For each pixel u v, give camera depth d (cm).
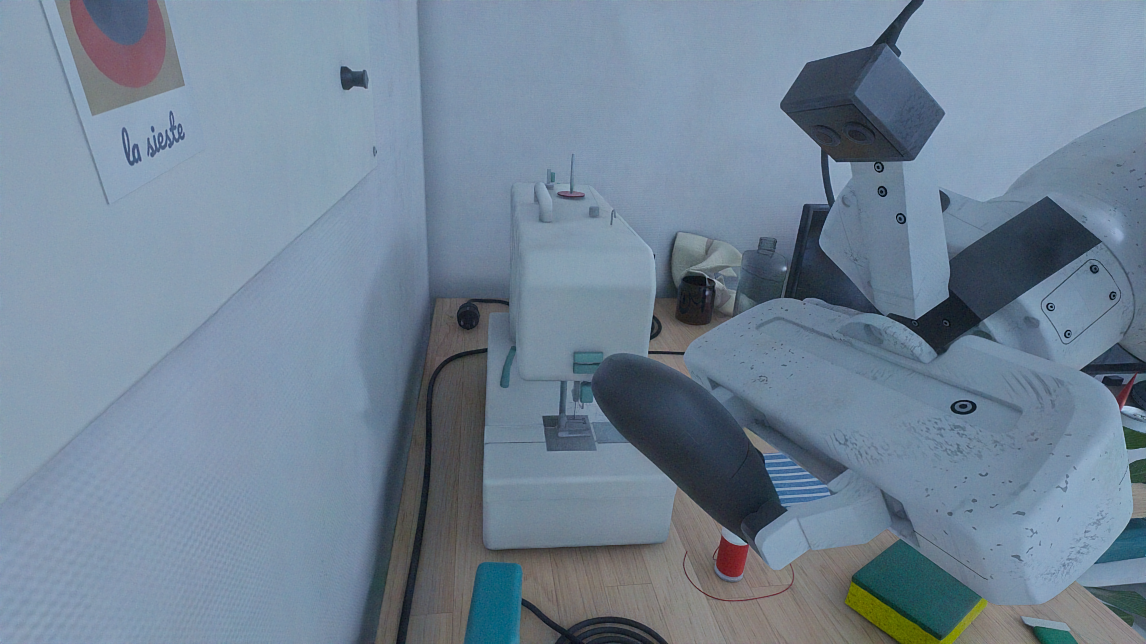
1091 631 47.1
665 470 23.4
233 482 21.8
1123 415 101.0
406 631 43.4
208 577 19.7
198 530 19.0
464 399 75.9
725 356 31.8
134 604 15.5
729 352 32.0
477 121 100.6
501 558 51.0
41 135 10.9
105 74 12.8
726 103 105.4
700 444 21.7
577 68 99.6
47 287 11.1
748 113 106.7
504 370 54.7
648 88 102.5
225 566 21.0
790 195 114.1
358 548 44.3
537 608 45.5
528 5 94.8
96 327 12.5
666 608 47.0
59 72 11.4
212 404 20.1
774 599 48.4
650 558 51.9
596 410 58.8
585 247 45.3
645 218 111.7
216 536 20.3
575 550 52.3
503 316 80.9
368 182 49.4
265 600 25.0
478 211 106.7
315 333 32.9
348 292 41.4
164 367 17.0
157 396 16.6
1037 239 24.4
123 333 13.4
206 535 19.6
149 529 16.2
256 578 24.0
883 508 21.6
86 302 12.2
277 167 23.9
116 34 13.2
